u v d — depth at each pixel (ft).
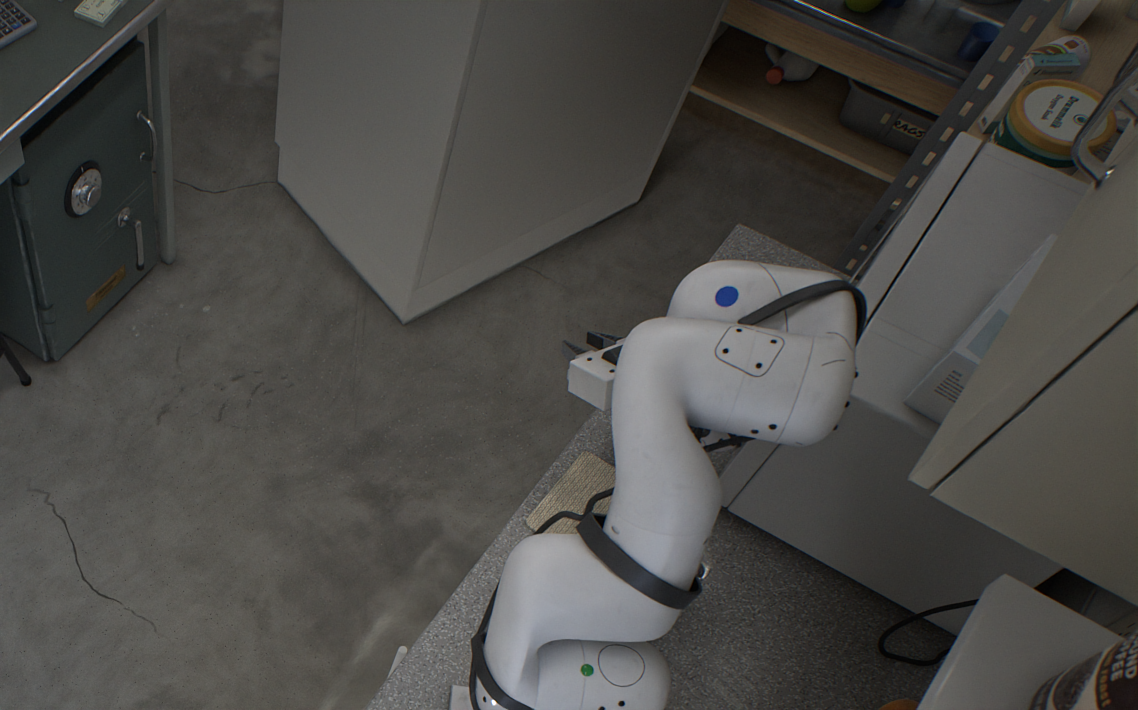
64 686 7.699
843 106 9.151
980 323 3.607
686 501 2.840
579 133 7.997
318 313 8.968
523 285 9.020
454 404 8.564
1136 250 2.157
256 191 9.530
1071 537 2.603
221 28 10.381
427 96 7.188
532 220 8.634
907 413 3.806
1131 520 2.476
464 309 8.938
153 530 8.188
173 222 8.860
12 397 8.720
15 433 8.580
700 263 9.057
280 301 9.030
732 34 9.719
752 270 3.018
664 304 8.897
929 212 4.177
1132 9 5.535
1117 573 2.597
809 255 9.056
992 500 2.664
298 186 9.267
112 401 8.675
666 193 9.377
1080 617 2.587
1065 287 2.543
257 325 8.937
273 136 9.790
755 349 2.764
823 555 4.485
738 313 3.013
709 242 9.144
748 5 8.605
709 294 3.040
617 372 2.900
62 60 6.651
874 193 9.306
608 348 4.489
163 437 8.522
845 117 9.145
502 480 8.271
